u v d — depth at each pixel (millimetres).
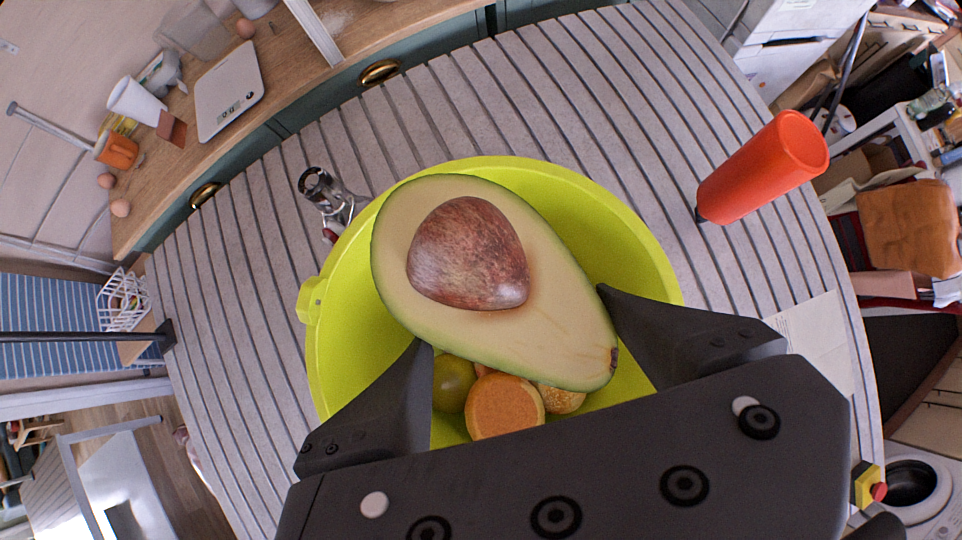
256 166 550
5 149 299
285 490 568
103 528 1314
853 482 432
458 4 446
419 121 517
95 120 485
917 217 482
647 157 484
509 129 504
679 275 488
